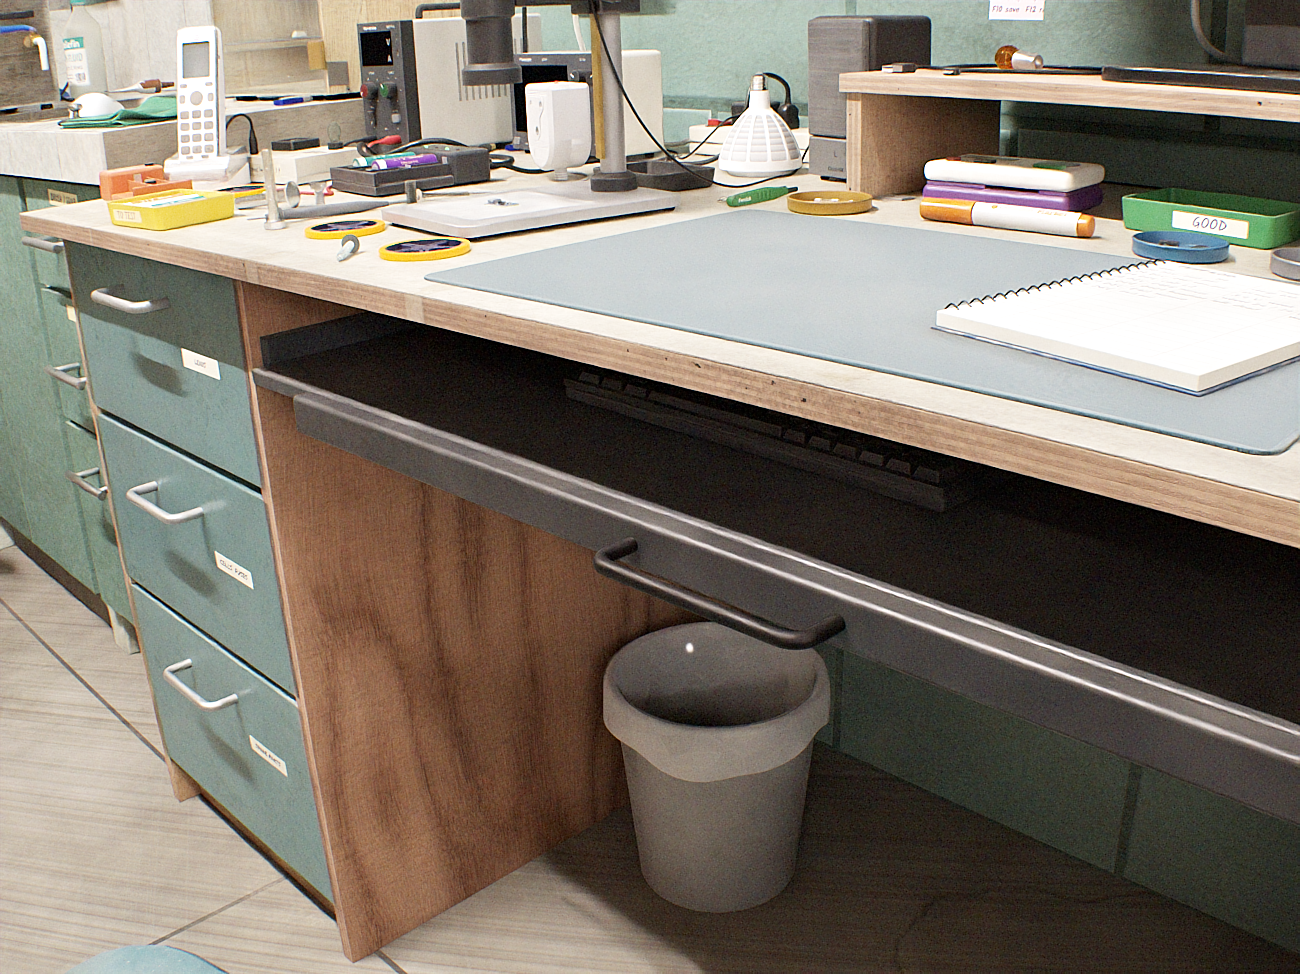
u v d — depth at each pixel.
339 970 1.249
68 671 1.864
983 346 0.579
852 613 0.578
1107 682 0.494
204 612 1.266
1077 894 1.311
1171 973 1.184
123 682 1.830
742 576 0.625
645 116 1.350
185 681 1.376
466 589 1.248
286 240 0.958
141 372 1.211
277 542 1.081
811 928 1.289
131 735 1.688
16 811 1.515
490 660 1.295
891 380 0.538
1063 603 0.561
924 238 0.848
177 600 1.317
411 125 1.432
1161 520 0.645
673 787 1.253
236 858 1.428
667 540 0.658
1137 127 1.084
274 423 1.050
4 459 2.087
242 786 1.339
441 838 1.306
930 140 1.078
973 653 0.533
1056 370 0.539
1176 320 0.582
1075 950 1.229
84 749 1.654
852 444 0.709
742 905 1.316
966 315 0.599
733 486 0.715
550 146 1.180
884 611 0.565
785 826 1.298
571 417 0.845
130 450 1.296
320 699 1.152
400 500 1.164
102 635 1.977
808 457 0.722
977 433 0.486
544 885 1.374
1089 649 0.520
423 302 0.739
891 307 0.658
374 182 1.153
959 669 0.541
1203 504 0.424
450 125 1.474
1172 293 0.637
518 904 1.344
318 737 1.161
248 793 1.331
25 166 1.561
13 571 2.229
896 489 0.677
